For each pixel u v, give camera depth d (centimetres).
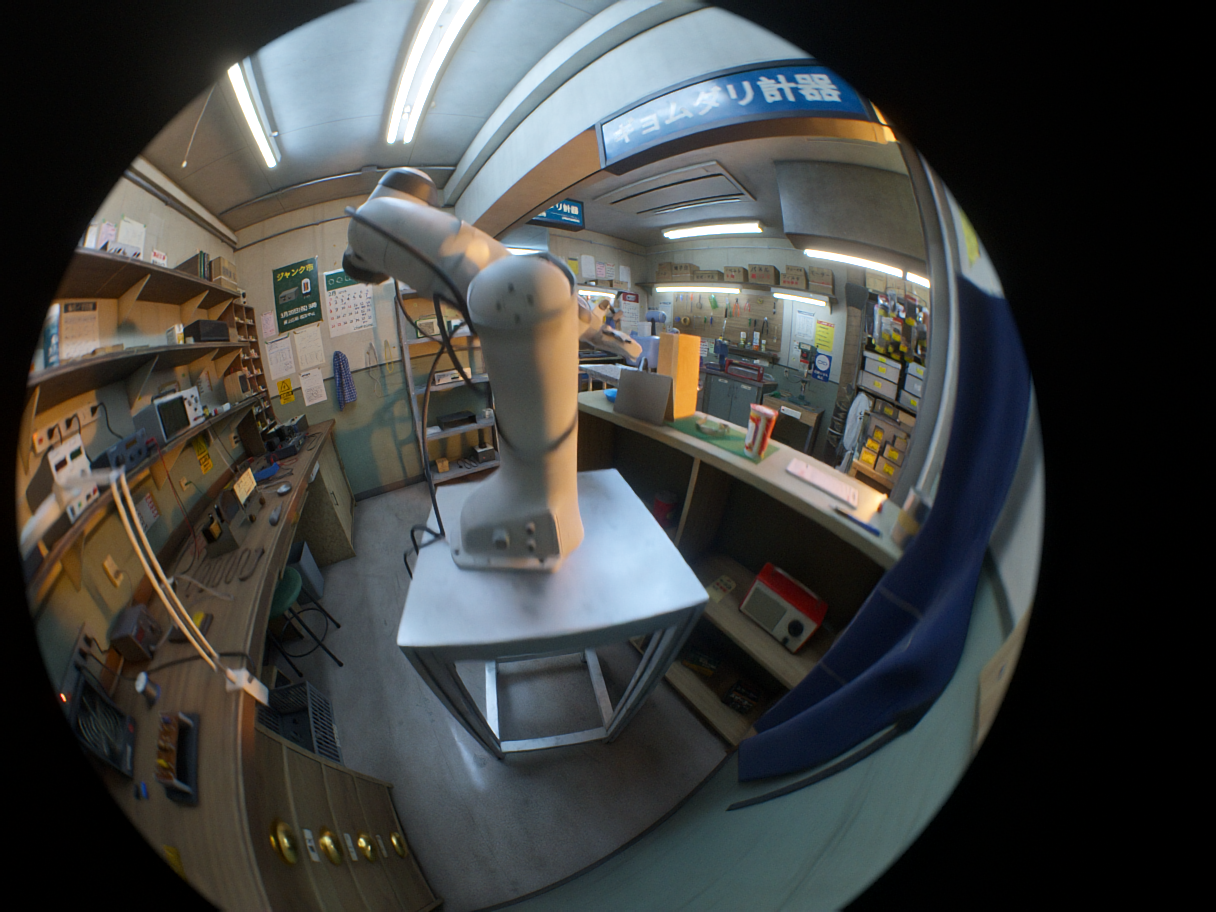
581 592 37.4
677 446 65.4
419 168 104.4
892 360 94.5
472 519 41.3
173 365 53.4
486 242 27.0
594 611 34.6
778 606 53.7
